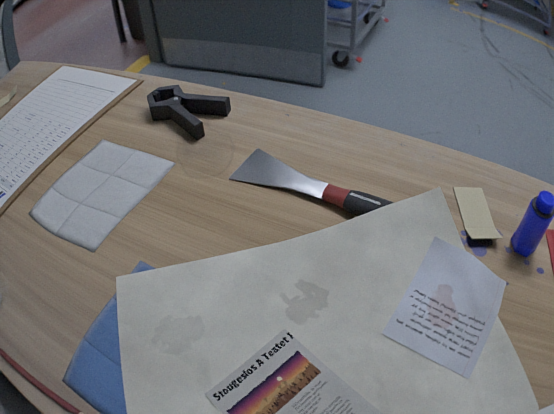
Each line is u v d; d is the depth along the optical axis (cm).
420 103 205.2
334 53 223.3
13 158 53.4
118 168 50.7
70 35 294.1
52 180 50.2
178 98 55.7
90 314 37.8
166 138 54.0
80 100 61.2
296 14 187.6
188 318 37.4
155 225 44.6
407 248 40.3
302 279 39.5
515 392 29.9
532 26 291.3
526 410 28.0
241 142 52.7
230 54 217.3
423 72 225.1
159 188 48.2
